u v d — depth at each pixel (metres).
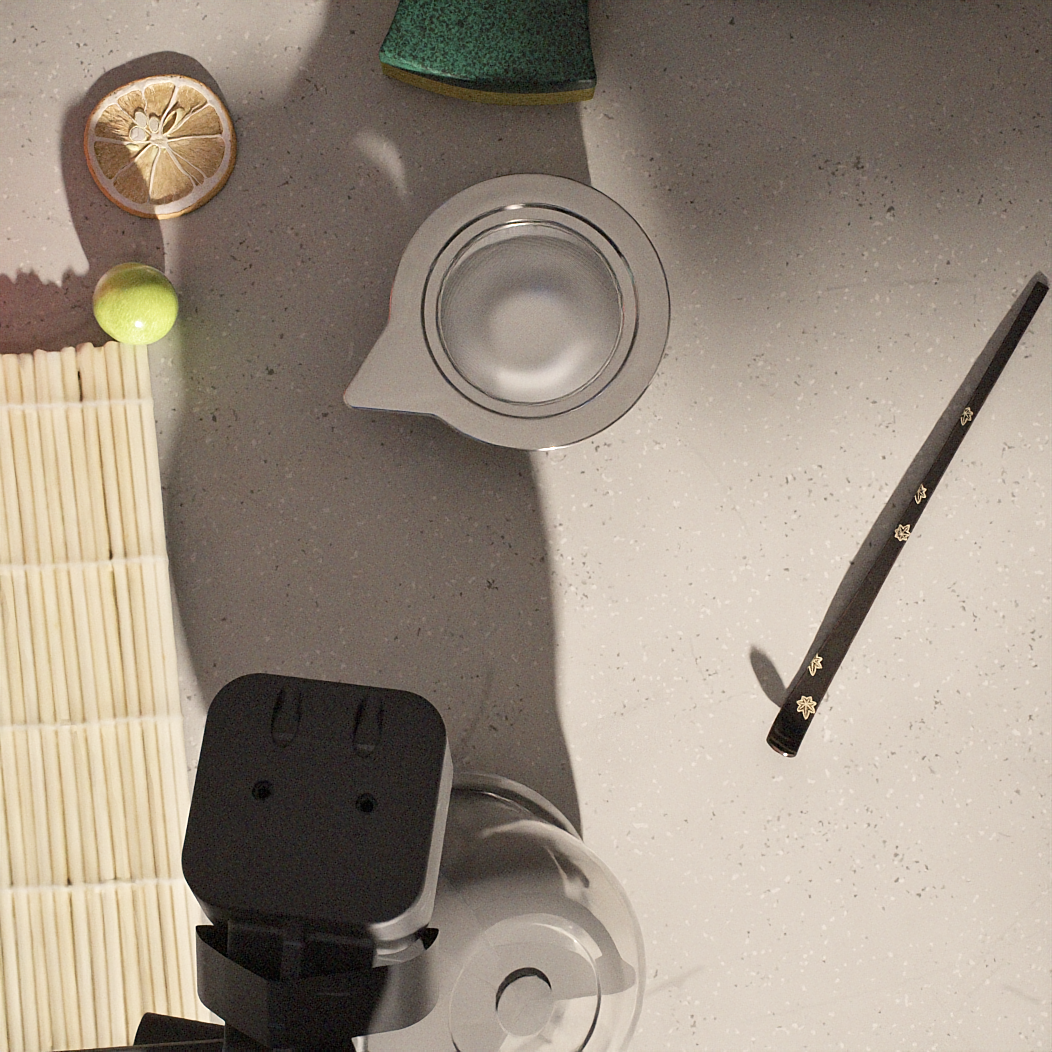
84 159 0.913
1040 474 0.905
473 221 0.872
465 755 0.896
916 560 0.902
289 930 0.527
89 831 0.885
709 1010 0.889
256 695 0.540
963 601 0.901
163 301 0.887
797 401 0.907
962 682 0.899
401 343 0.867
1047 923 0.892
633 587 0.901
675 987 0.890
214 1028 0.613
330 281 0.910
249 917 0.530
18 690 0.890
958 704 0.898
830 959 0.891
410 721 0.538
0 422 0.894
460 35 0.890
